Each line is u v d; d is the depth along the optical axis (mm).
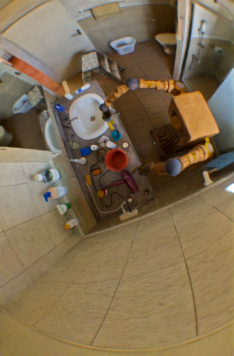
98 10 882
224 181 841
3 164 666
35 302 321
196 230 503
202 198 800
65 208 958
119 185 1471
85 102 1554
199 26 573
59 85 2444
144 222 907
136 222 977
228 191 657
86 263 627
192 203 813
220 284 189
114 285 384
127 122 2245
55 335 147
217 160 1199
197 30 659
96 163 1502
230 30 392
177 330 121
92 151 1503
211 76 1821
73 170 1464
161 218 837
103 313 253
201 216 592
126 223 1049
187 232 528
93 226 1360
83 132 1529
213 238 386
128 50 2079
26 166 859
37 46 1175
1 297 266
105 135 1466
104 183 1499
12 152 635
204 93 1906
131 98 2203
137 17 1234
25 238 627
